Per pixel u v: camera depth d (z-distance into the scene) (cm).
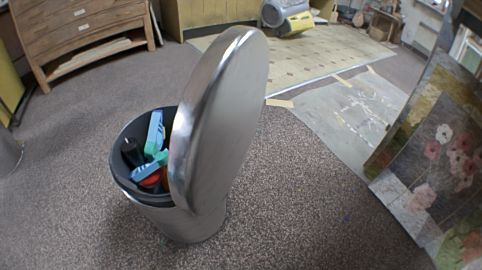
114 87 95.5
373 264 37.5
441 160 31.2
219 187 19.8
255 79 19.0
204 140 12.1
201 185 14.3
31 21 62.4
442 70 28.3
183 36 138.7
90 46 109.0
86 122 76.1
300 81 99.8
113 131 72.3
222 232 47.7
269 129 74.0
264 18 143.3
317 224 48.3
